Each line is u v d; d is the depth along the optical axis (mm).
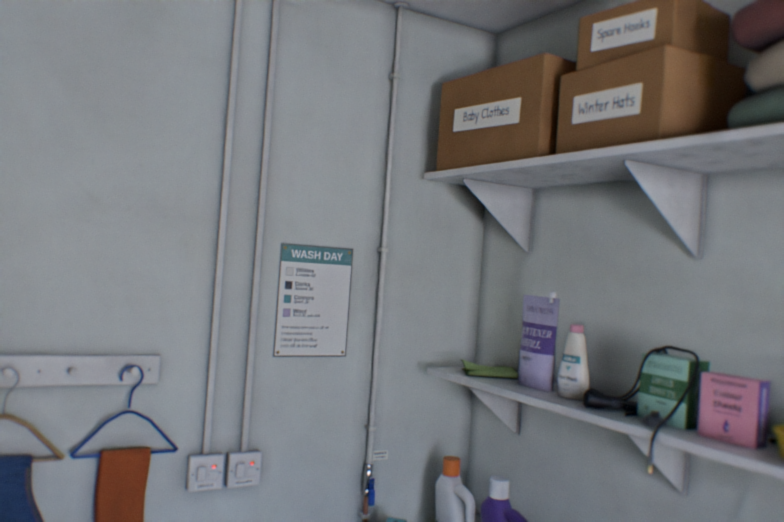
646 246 1713
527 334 1845
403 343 2120
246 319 1873
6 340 1593
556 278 1967
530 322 1851
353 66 2017
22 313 1608
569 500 1870
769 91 1207
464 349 2234
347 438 2032
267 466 1911
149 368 1735
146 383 1733
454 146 1925
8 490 1545
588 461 1823
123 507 1669
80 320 1669
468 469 2244
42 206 1624
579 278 1893
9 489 1546
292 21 1921
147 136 1737
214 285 1821
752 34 1218
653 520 1644
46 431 1638
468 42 2217
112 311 1705
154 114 1744
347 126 2011
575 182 1870
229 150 1824
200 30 1797
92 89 1672
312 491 1980
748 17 1209
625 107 1445
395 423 2112
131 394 1683
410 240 2125
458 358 2223
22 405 1612
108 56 1688
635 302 1730
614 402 1561
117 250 1707
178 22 1769
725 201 1542
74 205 1658
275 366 1917
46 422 1637
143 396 1745
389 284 2091
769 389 1306
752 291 1475
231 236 1848
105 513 1635
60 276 1646
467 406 2245
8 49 1583
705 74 1417
